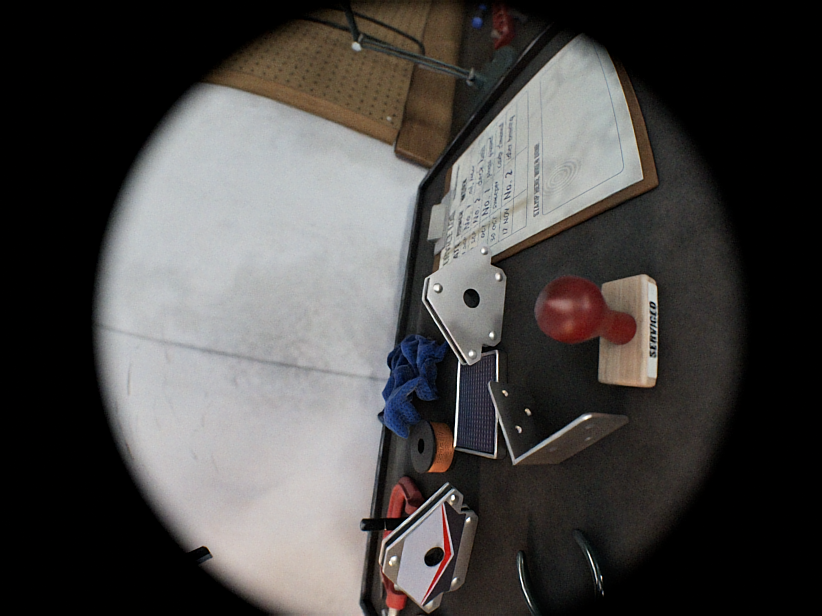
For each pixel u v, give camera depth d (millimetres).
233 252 467
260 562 392
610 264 181
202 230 450
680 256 140
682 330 133
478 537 231
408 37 615
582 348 188
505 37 494
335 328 519
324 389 491
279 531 416
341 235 557
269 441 439
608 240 185
